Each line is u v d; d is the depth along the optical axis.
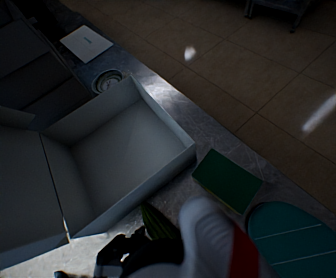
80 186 0.307
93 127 0.375
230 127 1.295
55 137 0.332
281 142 1.165
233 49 1.723
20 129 0.282
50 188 0.240
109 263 0.151
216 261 0.082
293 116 1.243
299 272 0.195
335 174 1.011
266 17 1.880
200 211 0.087
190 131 0.341
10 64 0.254
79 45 0.589
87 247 0.271
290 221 0.219
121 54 0.520
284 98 1.331
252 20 1.901
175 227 0.262
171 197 0.285
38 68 0.282
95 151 0.355
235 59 1.646
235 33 1.844
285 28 1.732
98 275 0.145
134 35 2.208
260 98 1.373
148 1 2.622
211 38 1.879
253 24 1.863
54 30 0.690
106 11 2.721
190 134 0.337
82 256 0.266
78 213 0.251
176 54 1.851
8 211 0.186
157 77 0.437
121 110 0.392
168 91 0.406
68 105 0.353
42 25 0.721
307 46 1.555
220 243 0.084
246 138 1.227
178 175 0.301
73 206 0.251
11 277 0.270
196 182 0.289
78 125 0.346
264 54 1.608
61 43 0.626
